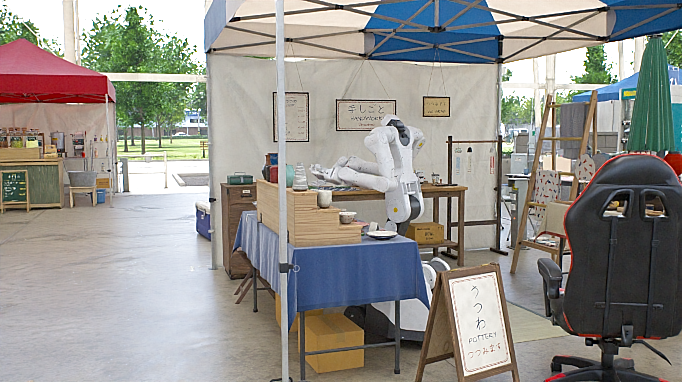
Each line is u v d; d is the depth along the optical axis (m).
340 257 2.850
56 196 10.269
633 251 2.468
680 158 4.029
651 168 2.400
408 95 6.055
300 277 2.796
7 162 9.992
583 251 2.508
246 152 5.624
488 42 6.265
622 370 2.766
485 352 2.770
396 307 3.068
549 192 5.075
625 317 2.521
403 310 3.455
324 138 5.908
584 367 2.903
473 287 2.803
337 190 5.287
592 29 5.027
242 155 5.611
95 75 10.175
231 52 5.478
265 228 3.428
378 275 2.903
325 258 2.823
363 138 5.956
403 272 2.953
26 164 10.066
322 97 5.782
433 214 6.097
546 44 5.609
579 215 2.489
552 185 5.038
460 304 2.746
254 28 5.522
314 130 5.811
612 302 2.523
